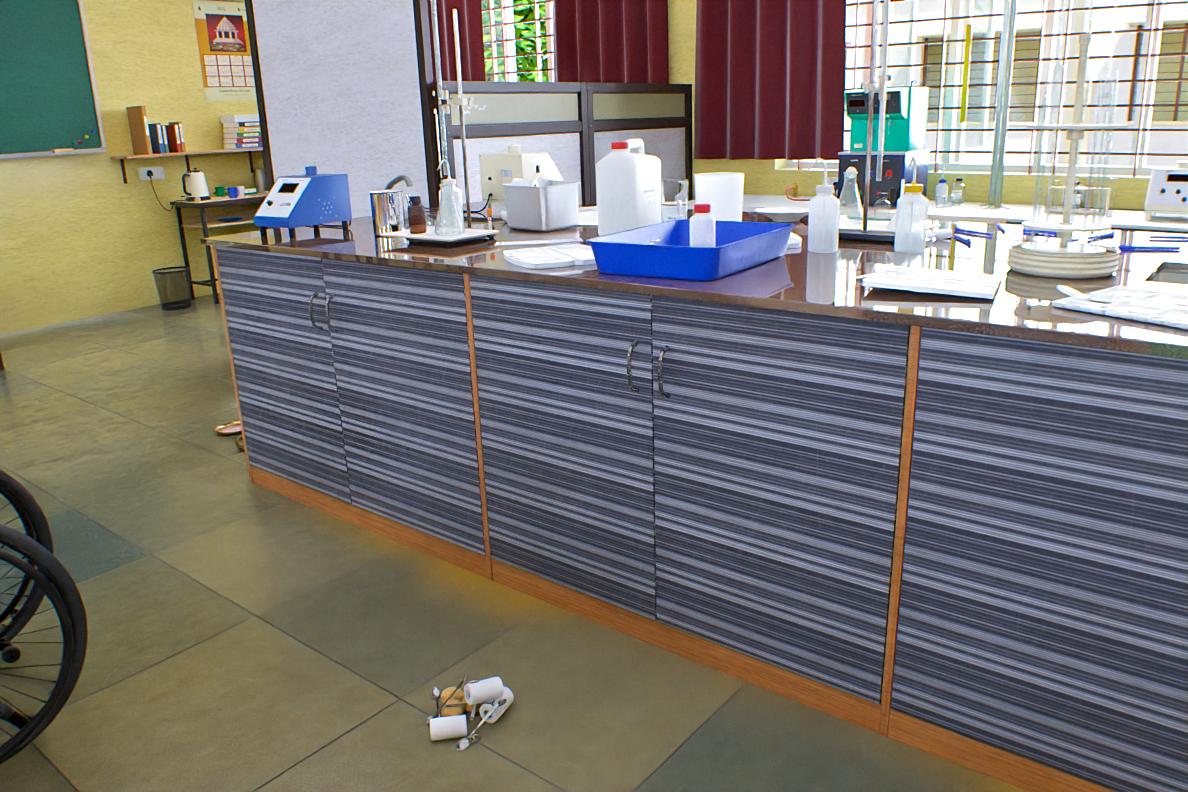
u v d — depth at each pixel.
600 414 2.101
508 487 2.374
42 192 6.013
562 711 1.953
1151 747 1.496
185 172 6.781
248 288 2.944
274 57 4.729
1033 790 1.657
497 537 2.456
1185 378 1.330
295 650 2.210
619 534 2.162
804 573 1.856
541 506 2.311
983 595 1.622
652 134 5.388
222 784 1.754
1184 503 1.373
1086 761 1.575
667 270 1.939
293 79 4.672
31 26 5.766
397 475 2.678
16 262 5.958
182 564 2.668
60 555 2.743
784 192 5.483
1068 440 1.461
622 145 2.535
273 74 4.772
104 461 3.534
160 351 5.302
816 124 5.182
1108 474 1.434
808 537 1.828
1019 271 1.888
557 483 2.252
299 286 2.751
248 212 7.172
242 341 3.056
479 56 6.605
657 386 1.974
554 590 2.369
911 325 1.580
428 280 2.363
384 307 2.511
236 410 4.129
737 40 5.277
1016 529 1.553
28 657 2.199
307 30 4.499
